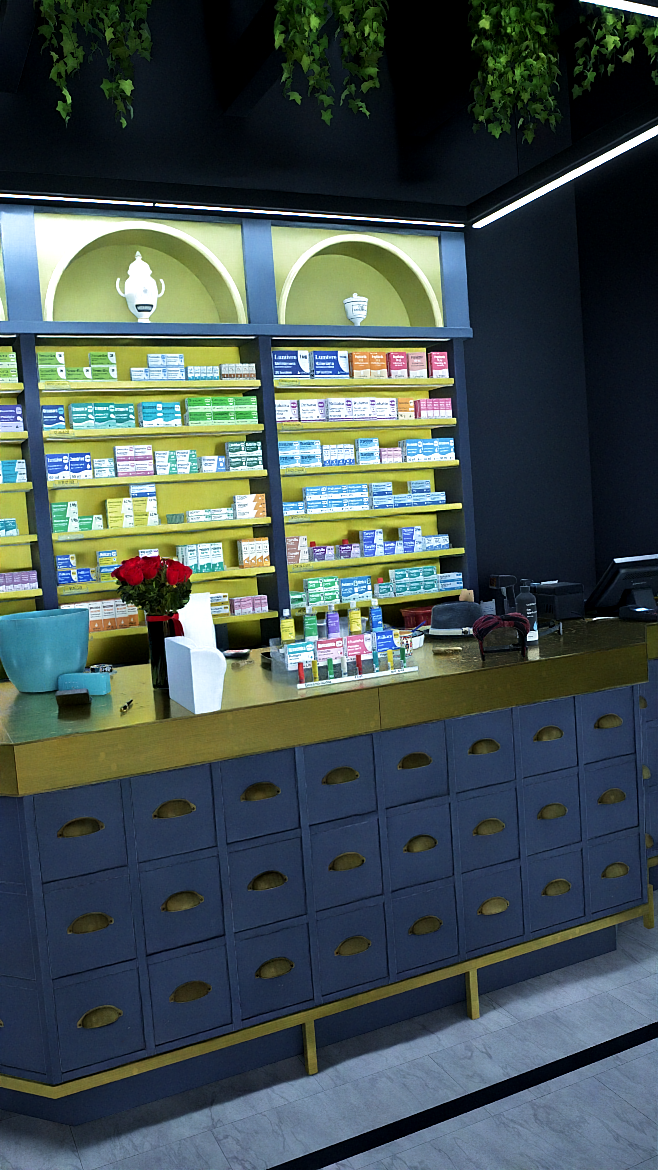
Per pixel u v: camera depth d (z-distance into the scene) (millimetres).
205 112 4900
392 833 2767
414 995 2942
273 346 5062
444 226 5521
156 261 4799
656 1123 2355
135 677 3135
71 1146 2429
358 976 2737
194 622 3247
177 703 2638
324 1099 2559
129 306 4573
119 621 4528
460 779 2859
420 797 2802
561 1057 2671
